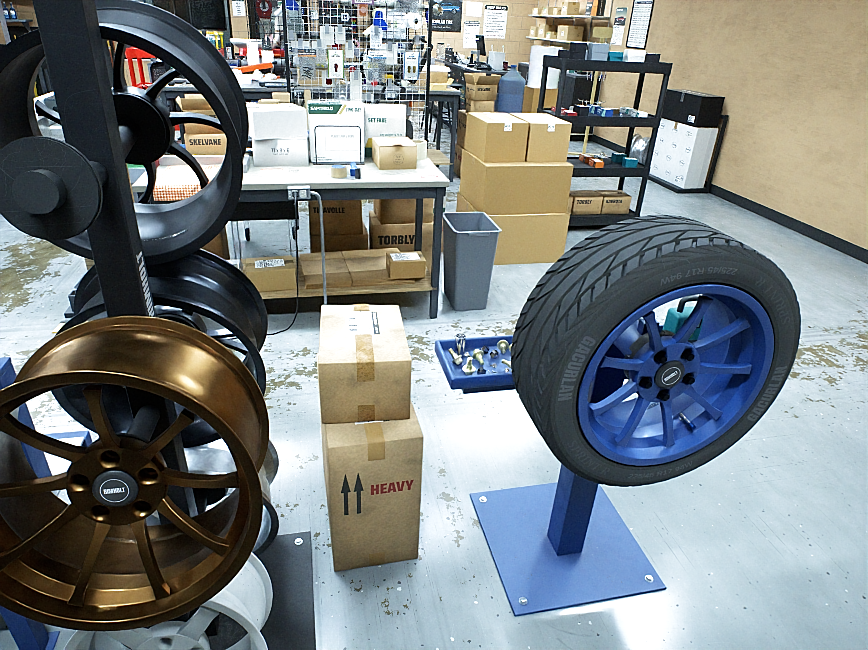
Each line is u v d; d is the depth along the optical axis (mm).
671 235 1166
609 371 1534
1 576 936
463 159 4205
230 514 1137
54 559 1023
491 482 2167
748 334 1290
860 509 2111
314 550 1858
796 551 1928
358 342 1645
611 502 2088
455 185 5968
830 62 4639
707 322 1458
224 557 1027
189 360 1031
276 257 3193
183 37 1156
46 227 789
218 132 2999
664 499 2123
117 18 1108
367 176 2930
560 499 1808
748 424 1371
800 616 1709
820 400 2742
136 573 1063
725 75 5818
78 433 1854
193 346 1078
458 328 3229
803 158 4971
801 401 2728
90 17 884
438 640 1604
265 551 1833
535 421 1304
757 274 1162
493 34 10206
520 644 1603
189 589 1022
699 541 1953
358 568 1805
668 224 1224
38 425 2338
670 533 1980
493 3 9967
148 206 1336
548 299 1237
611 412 1500
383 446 1590
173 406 1270
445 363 1508
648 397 1310
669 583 1800
